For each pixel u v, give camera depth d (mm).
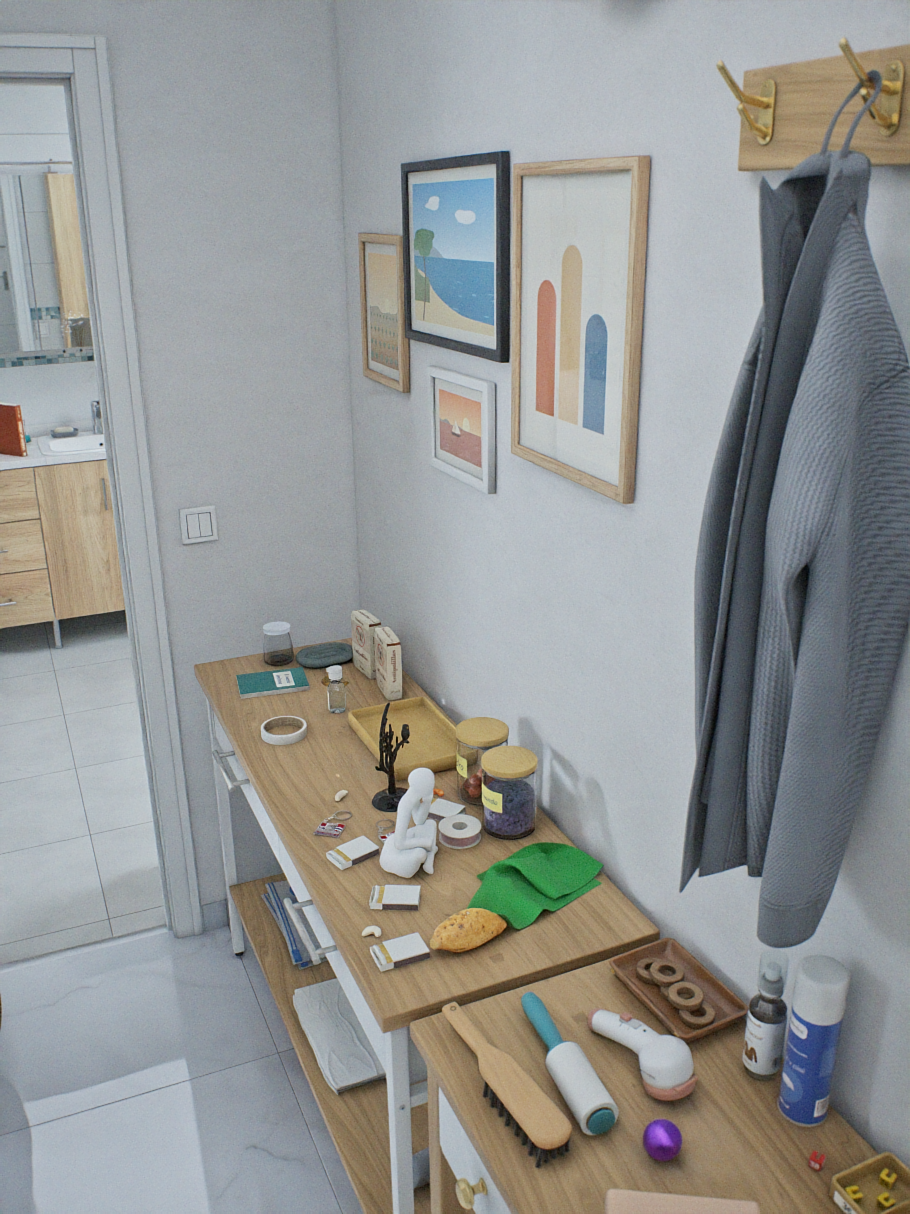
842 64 968
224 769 2170
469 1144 1261
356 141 2209
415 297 2015
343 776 1957
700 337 1258
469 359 1862
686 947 1493
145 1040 2420
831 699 984
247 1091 2276
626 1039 1265
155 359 2294
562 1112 1220
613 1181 1129
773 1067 1248
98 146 2105
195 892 2732
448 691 2200
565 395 1552
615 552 1511
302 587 2602
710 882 1413
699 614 1116
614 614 1540
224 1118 2207
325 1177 2067
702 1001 1362
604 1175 1137
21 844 3183
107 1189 2040
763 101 1058
